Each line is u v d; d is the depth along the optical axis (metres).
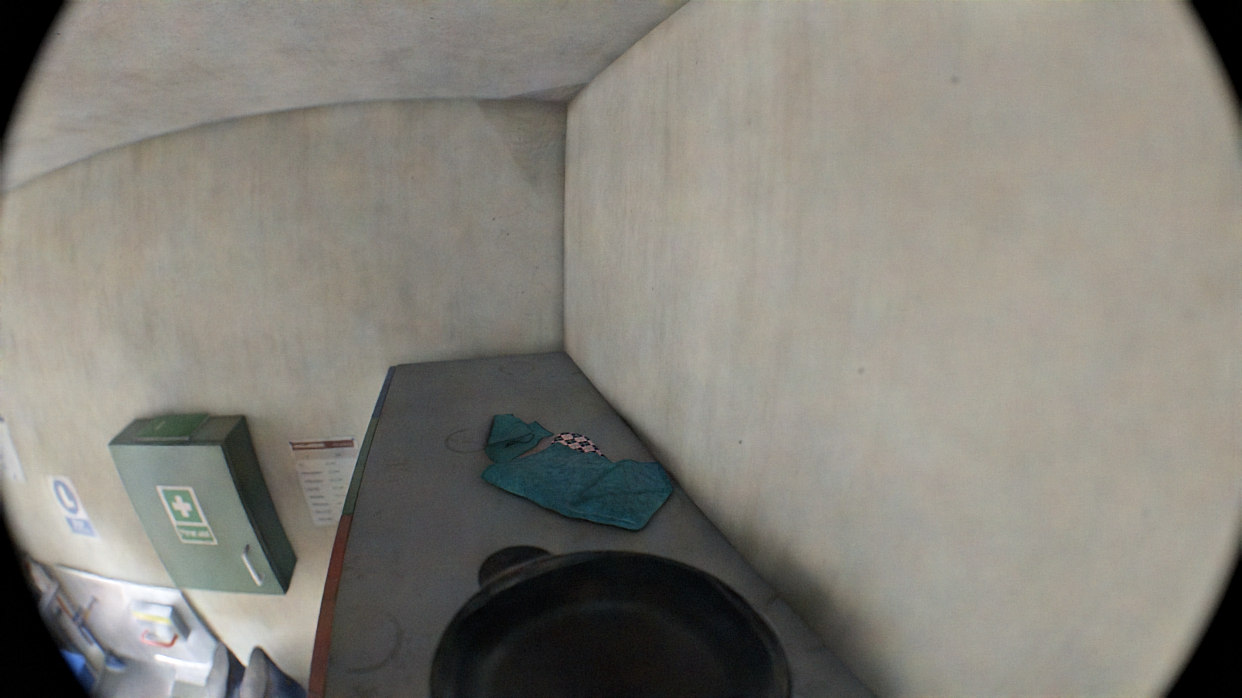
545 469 0.599
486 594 0.321
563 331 1.176
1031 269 0.172
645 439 0.701
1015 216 0.177
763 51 0.356
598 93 0.798
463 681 0.257
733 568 0.430
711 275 0.488
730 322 0.460
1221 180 0.057
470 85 0.822
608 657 0.312
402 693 0.249
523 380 0.953
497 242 1.051
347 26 0.441
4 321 0.389
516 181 1.029
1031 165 0.162
